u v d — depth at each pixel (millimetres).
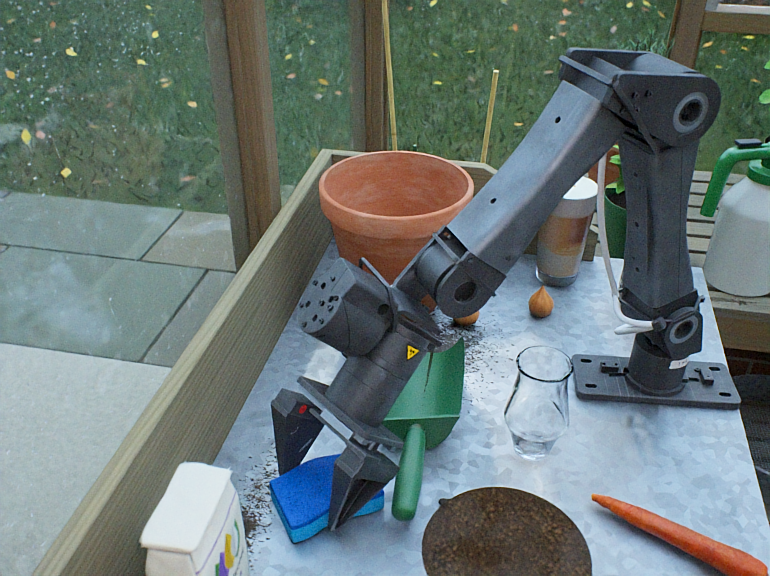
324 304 665
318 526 733
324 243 1174
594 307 1059
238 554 627
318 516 726
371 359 704
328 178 997
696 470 810
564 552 629
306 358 964
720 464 817
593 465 815
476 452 830
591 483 794
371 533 741
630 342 994
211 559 570
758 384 1766
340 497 697
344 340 669
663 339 824
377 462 690
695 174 1603
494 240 670
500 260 685
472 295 704
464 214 702
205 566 562
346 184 1036
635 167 727
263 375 936
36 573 542
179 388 710
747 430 1712
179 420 717
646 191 729
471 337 1002
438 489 787
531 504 673
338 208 916
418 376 931
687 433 856
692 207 1491
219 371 803
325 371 943
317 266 1146
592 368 932
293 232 1007
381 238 908
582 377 918
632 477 801
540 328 1018
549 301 1024
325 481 759
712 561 696
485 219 680
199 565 556
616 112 632
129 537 644
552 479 799
